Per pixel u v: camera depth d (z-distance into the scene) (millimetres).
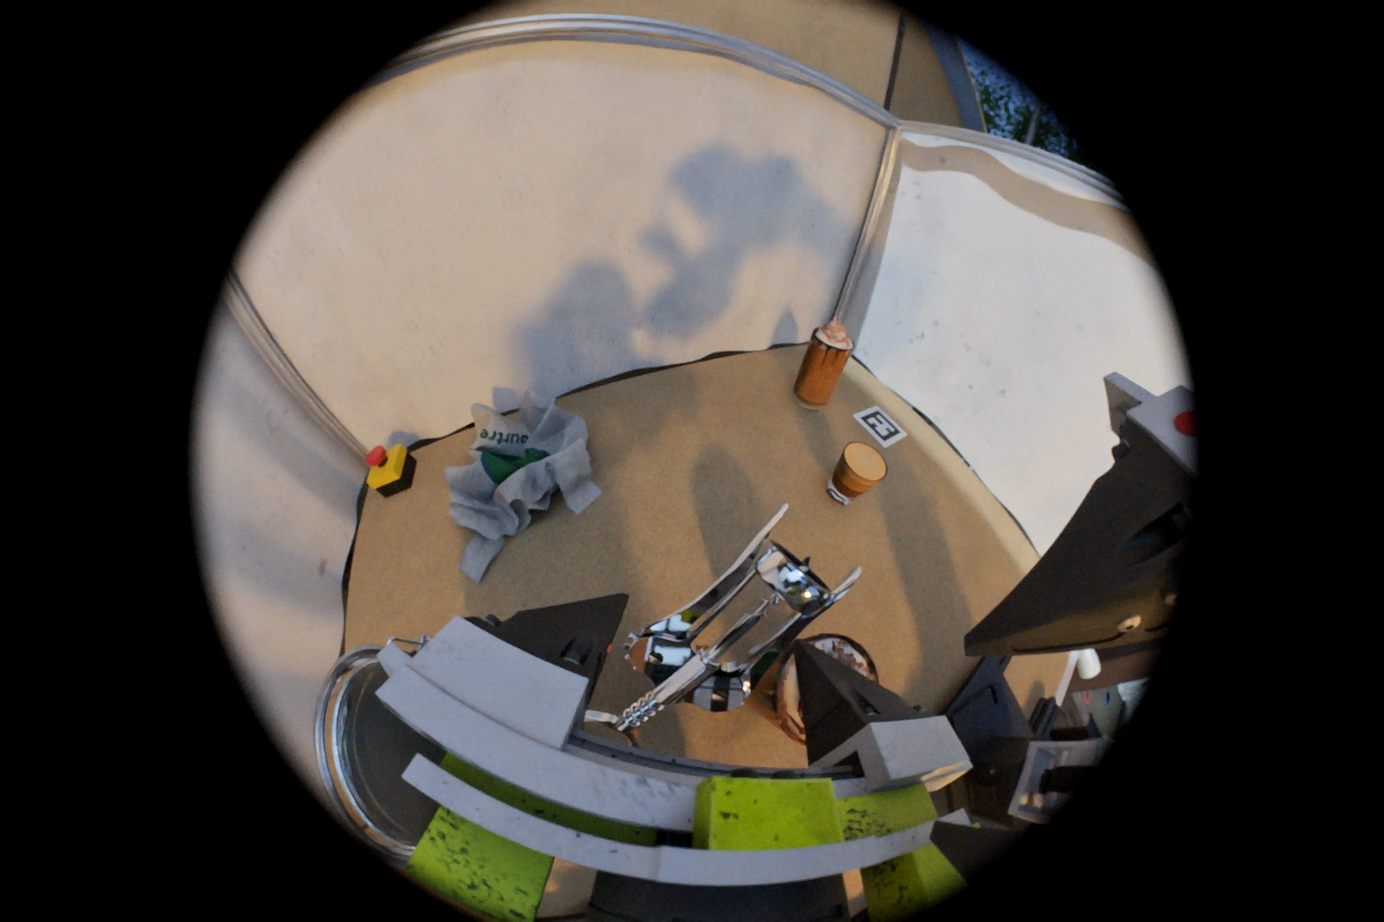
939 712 205
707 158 291
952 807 105
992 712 161
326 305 184
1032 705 171
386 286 226
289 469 185
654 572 326
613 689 241
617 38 117
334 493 278
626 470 416
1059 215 137
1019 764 83
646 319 493
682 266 431
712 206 359
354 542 978
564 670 58
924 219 352
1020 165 142
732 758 200
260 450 134
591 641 78
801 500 397
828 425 500
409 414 384
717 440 461
